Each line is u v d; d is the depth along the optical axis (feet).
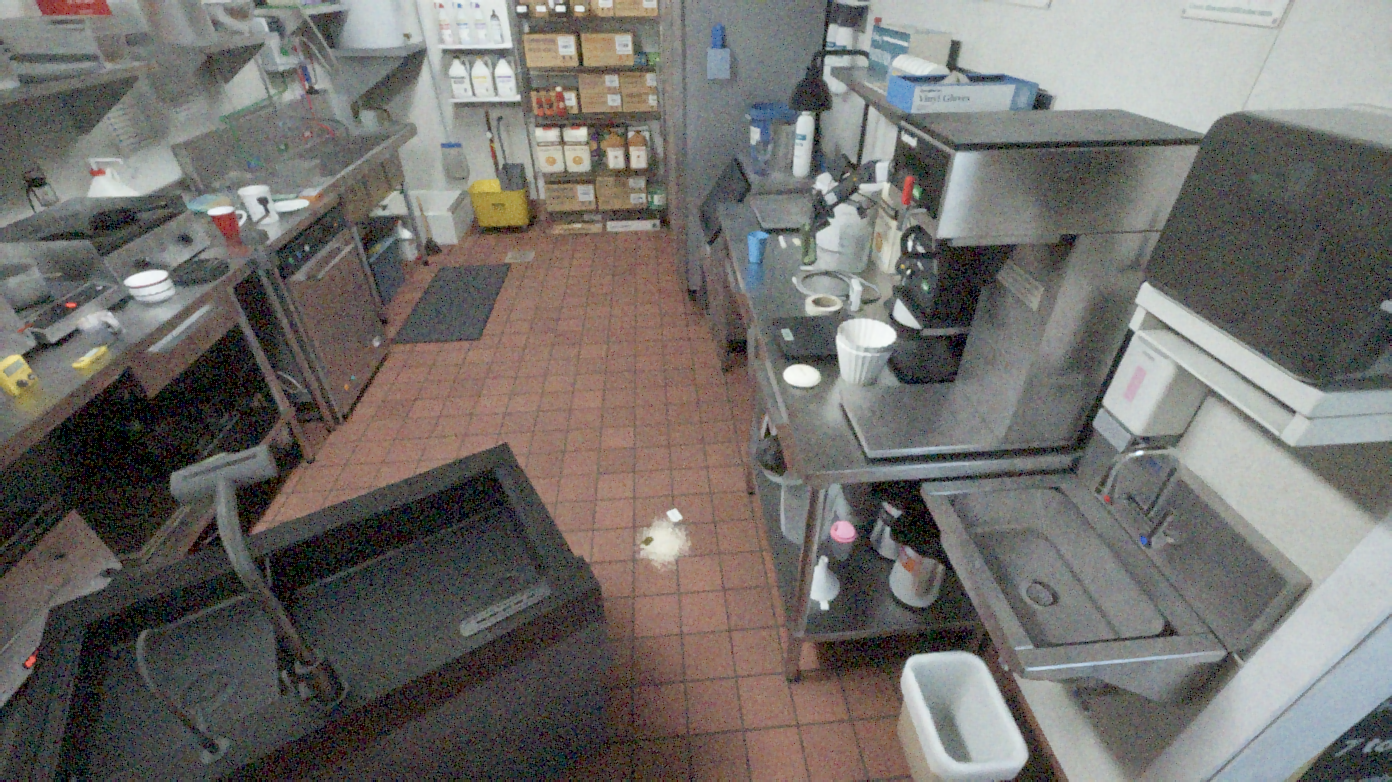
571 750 5.253
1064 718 4.831
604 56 14.136
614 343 11.388
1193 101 3.410
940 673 5.243
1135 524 3.836
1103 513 4.054
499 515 5.047
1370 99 2.578
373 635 4.142
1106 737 4.368
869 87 5.702
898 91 4.817
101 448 7.055
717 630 6.461
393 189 12.654
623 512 7.858
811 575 5.004
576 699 4.905
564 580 3.736
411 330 11.765
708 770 5.332
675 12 9.408
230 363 8.681
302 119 12.043
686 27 9.532
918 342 5.494
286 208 8.722
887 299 6.304
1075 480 4.315
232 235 7.889
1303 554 2.947
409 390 10.135
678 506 7.943
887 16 7.573
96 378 5.246
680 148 10.584
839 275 6.820
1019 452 4.367
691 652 6.251
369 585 4.478
